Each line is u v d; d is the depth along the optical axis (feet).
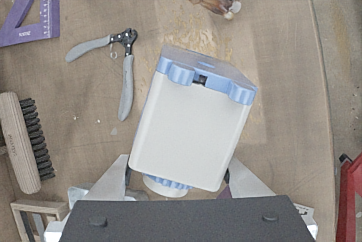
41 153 2.126
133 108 1.857
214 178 0.710
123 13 1.785
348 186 3.144
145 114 0.674
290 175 1.582
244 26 1.549
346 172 3.534
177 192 0.774
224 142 0.688
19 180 2.046
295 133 1.541
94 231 0.364
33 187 2.010
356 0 3.789
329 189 1.513
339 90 4.104
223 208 0.411
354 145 4.131
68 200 2.183
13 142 2.001
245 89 0.605
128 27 1.787
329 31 4.022
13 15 2.071
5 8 2.156
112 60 1.860
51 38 2.013
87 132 2.013
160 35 1.723
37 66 2.097
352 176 3.515
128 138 1.903
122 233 0.362
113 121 1.924
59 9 1.950
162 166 0.700
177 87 0.655
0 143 2.360
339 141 4.208
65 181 2.161
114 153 1.959
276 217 0.376
